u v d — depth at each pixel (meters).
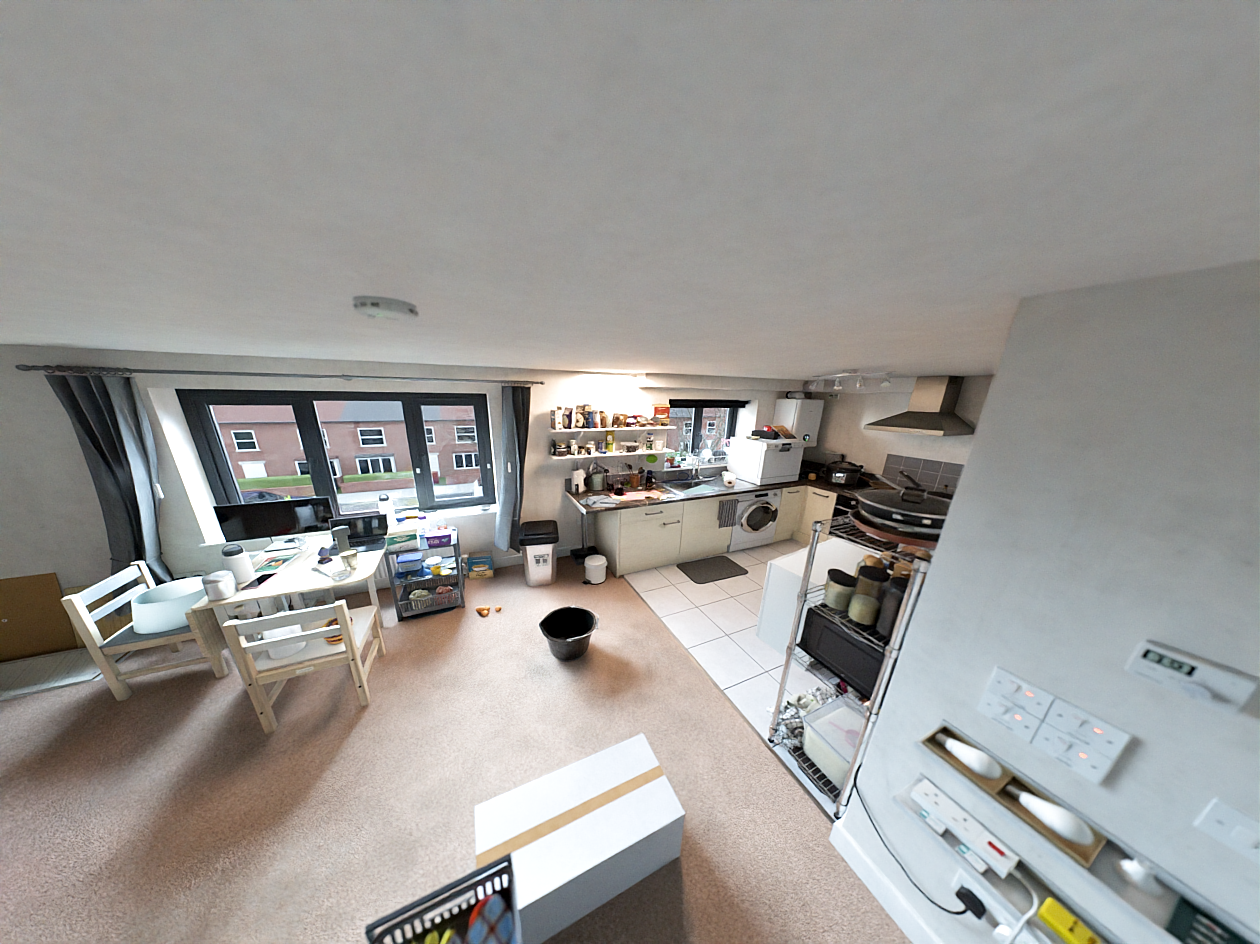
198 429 2.214
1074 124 0.256
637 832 1.057
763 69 0.217
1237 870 0.542
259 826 1.237
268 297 0.767
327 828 1.235
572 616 2.222
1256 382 0.492
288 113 0.257
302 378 2.200
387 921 0.667
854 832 1.146
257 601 1.716
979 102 0.239
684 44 0.202
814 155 0.293
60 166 0.323
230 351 1.857
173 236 0.468
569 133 0.273
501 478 2.804
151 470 1.988
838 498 3.329
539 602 2.597
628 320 0.943
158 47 0.209
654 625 2.357
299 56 0.213
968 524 0.798
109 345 1.677
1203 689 0.530
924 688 0.915
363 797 1.331
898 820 1.011
